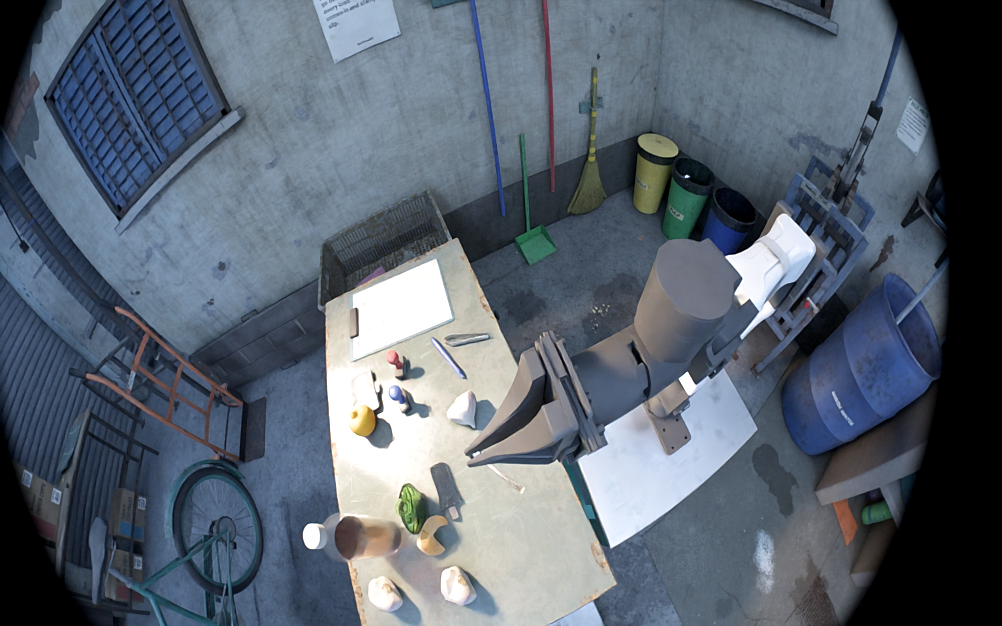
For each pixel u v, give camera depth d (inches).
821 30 15.18
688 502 32.28
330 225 54.15
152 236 35.97
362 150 47.87
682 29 44.44
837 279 19.64
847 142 18.22
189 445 56.14
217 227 42.99
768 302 10.13
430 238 58.52
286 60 33.33
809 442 24.56
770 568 18.59
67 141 15.29
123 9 13.57
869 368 13.48
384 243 56.49
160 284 41.82
